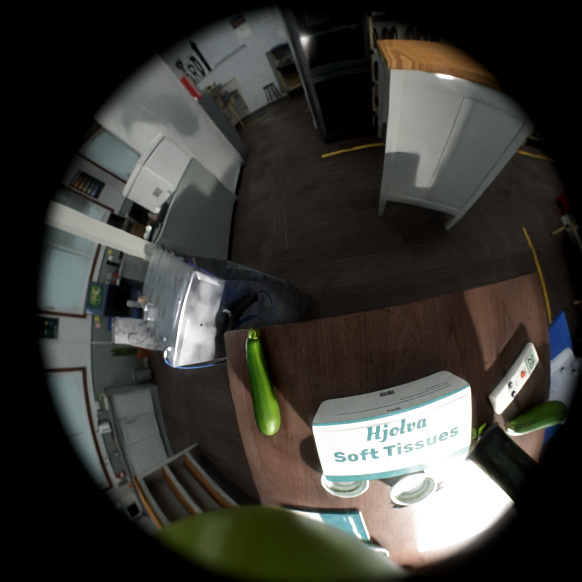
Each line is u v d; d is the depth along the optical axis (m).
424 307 0.211
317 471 0.210
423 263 0.854
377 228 0.983
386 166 0.573
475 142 0.244
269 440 0.250
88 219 0.241
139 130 0.383
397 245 0.925
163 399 1.560
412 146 0.417
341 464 0.146
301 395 0.249
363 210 1.033
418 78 0.161
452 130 0.261
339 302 0.990
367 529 0.138
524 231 0.533
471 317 0.179
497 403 0.119
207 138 0.943
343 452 0.149
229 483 1.007
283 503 0.209
